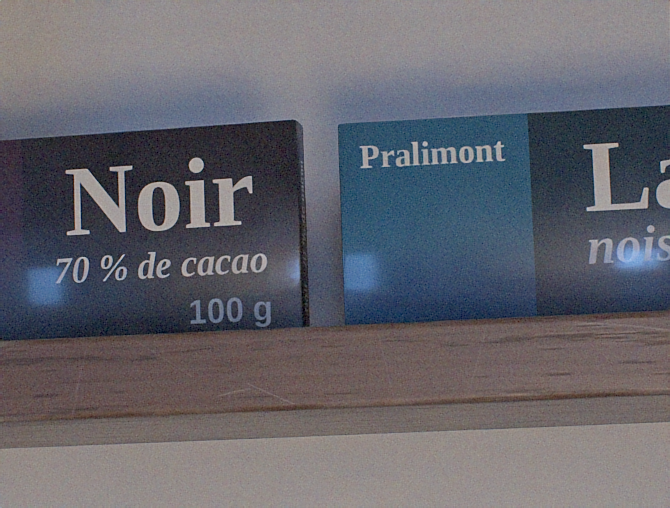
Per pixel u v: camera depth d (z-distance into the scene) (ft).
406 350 1.730
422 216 2.064
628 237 2.038
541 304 2.040
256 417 1.856
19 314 2.083
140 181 2.075
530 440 2.493
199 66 2.596
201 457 2.536
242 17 2.597
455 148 2.068
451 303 2.050
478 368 1.721
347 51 2.577
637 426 2.481
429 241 2.060
